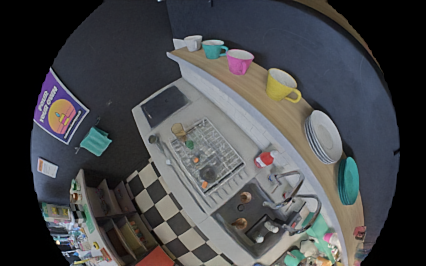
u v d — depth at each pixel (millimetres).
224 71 286
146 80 709
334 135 178
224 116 761
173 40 547
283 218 544
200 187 602
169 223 1281
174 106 773
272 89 217
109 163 990
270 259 425
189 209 559
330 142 176
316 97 215
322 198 169
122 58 406
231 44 319
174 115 769
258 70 296
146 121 759
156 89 856
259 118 234
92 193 806
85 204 481
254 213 684
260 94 252
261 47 245
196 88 867
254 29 201
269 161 497
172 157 661
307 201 504
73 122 343
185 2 192
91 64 236
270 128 223
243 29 226
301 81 227
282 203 277
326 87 166
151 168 1550
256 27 190
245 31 229
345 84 104
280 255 428
